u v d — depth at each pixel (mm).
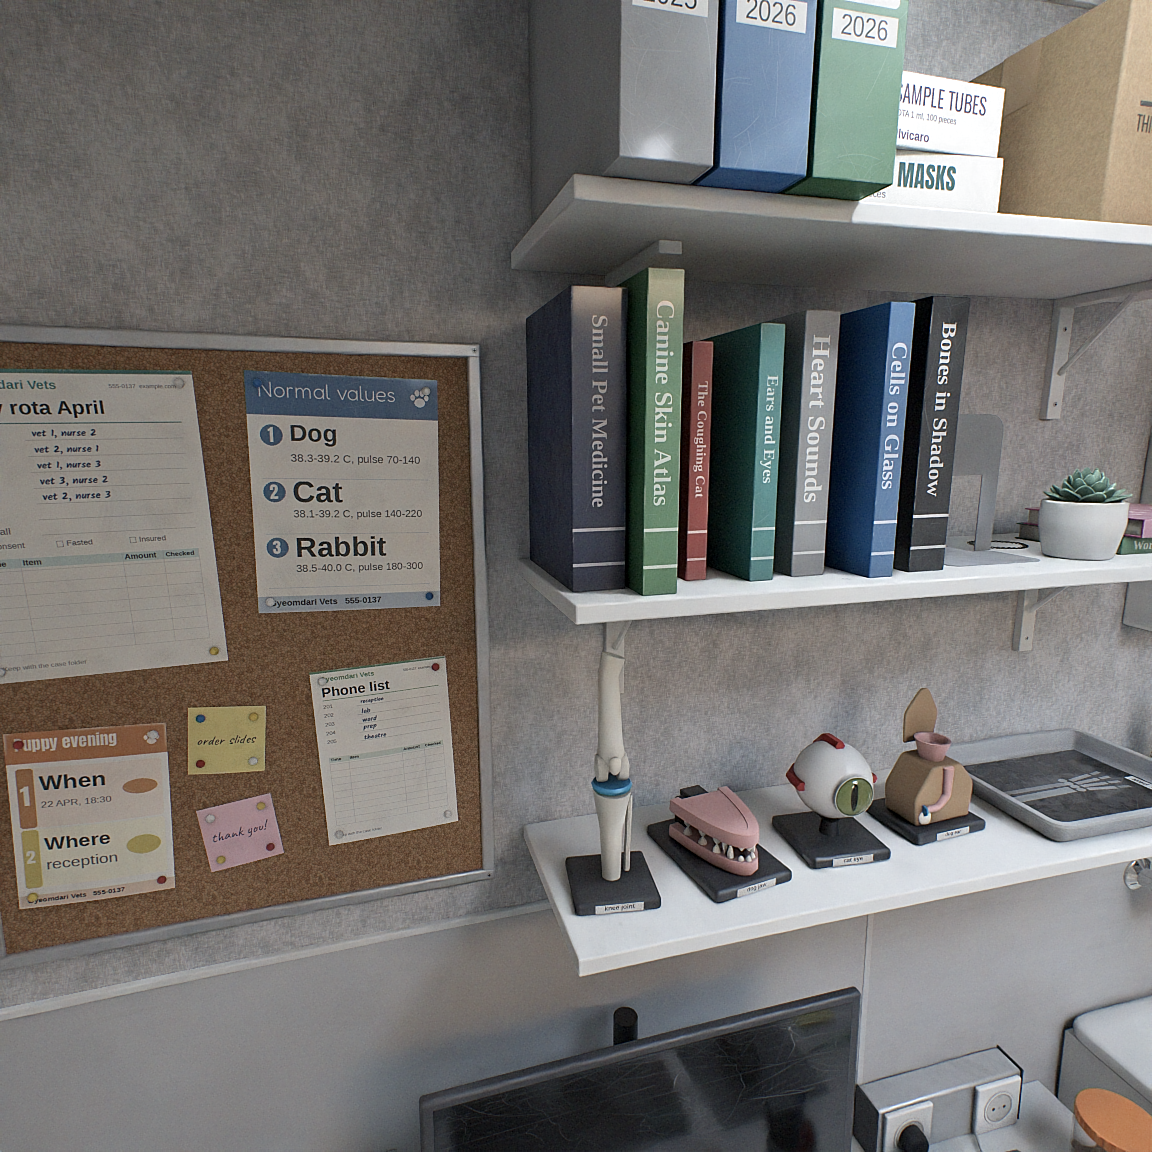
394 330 771
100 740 750
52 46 652
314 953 864
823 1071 904
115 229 688
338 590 789
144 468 717
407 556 804
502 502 838
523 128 772
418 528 802
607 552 671
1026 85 778
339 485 770
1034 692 1128
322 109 717
